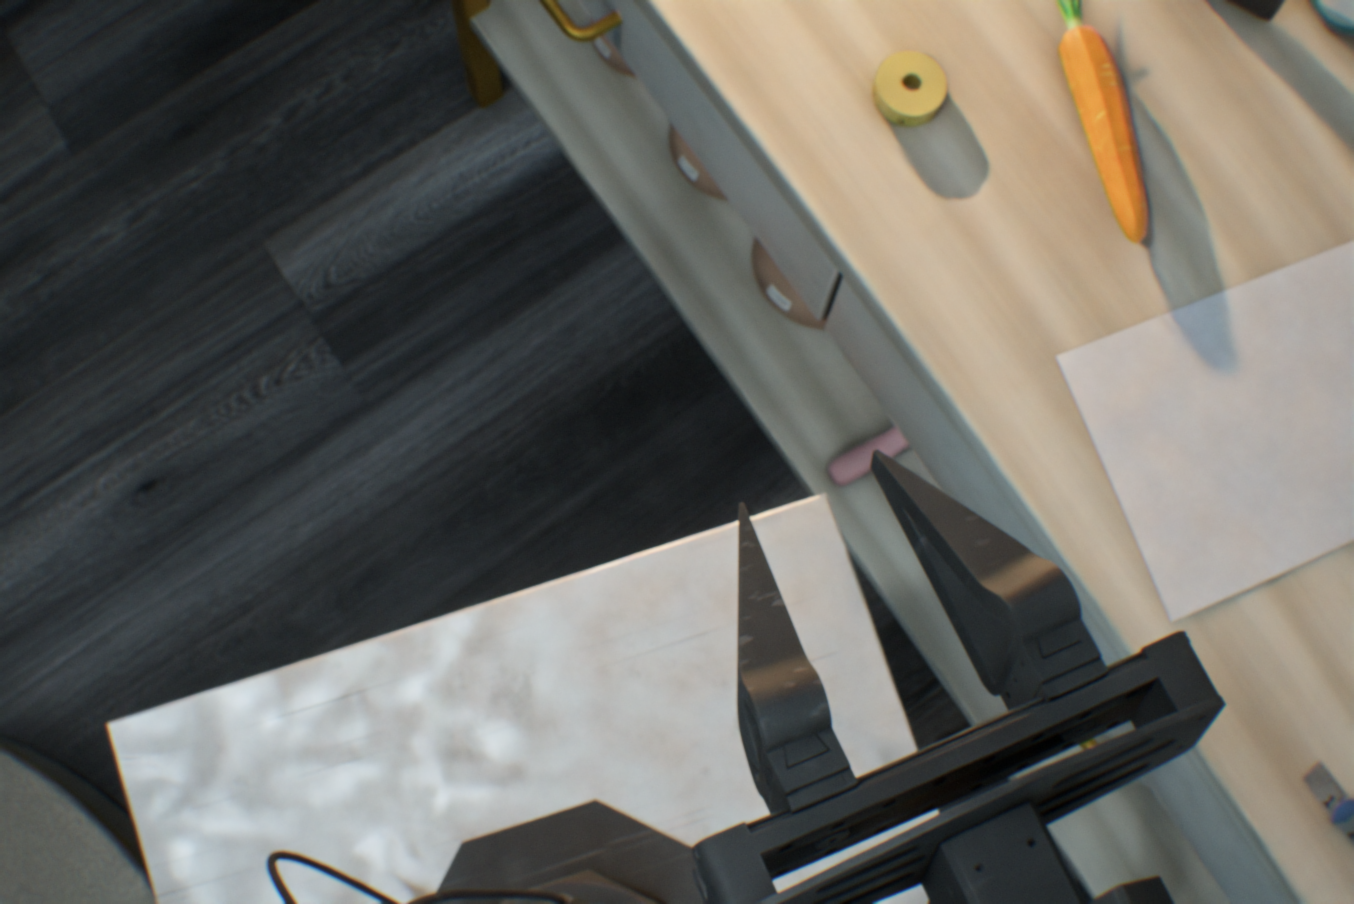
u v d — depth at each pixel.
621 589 1.076
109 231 1.899
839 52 1.045
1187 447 0.993
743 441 1.855
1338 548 0.982
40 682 1.786
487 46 1.725
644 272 1.895
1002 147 1.033
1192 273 1.018
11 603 1.804
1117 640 0.975
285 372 1.865
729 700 1.062
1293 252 1.022
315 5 1.963
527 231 1.904
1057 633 0.471
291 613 1.808
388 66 1.946
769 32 1.048
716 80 1.040
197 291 1.884
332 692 1.060
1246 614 0.973
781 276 1.624
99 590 1.809
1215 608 0.973
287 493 1.836
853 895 0.467
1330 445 0.995
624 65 1.694
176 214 1.904
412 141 1.926
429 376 1.866
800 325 1.652
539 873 1.029
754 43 1.046
